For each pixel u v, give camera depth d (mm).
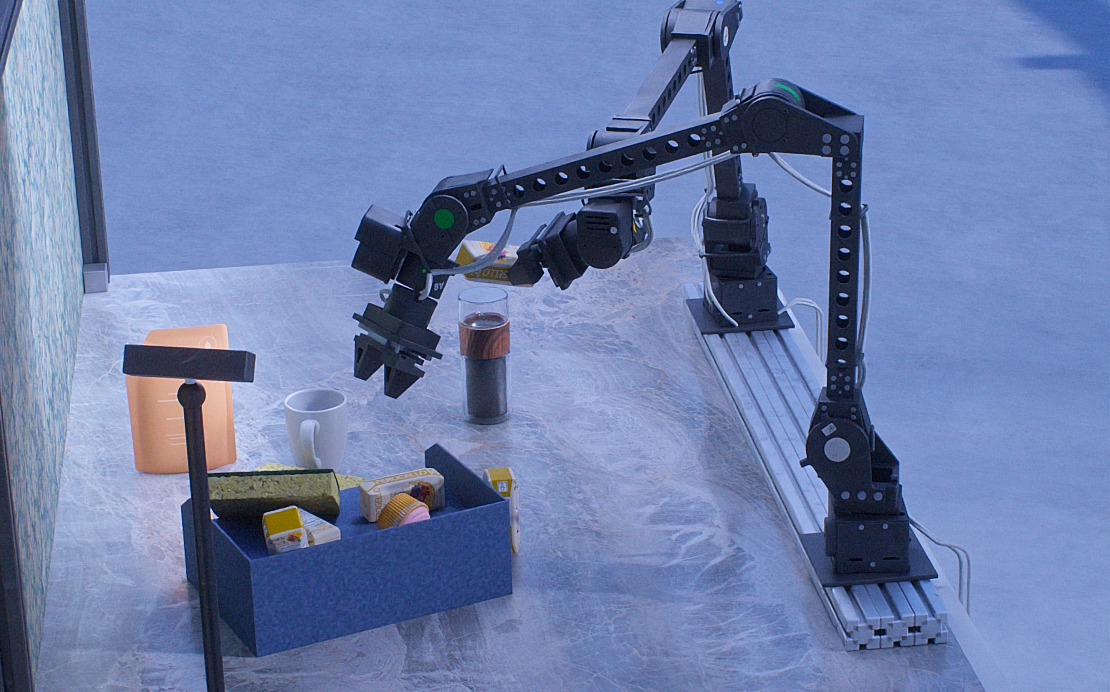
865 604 3150
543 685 3077
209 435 3652
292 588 3153
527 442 3727
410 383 3198
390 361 3170
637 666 3112
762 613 3226
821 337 4057
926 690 3038
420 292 3193
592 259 3283
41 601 3256
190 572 3344
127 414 3866
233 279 4386
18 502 3064
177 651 3182
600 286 4301
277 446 3742
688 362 3986
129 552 3439
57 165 3981
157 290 4348
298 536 3123
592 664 3120
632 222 3297
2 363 2995
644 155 3146
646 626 3204
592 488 3578
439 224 3157
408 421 3810
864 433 3166
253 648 3165
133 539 3474
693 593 3281
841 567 3208
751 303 3983
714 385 3899
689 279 4318
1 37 2826
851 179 3084
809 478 3488
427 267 3176
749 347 3922
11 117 3307
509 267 3368
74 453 3741
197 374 2575
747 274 3977
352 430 3786
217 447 3664
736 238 3934
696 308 4061
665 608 3246
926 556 3249
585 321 4157
